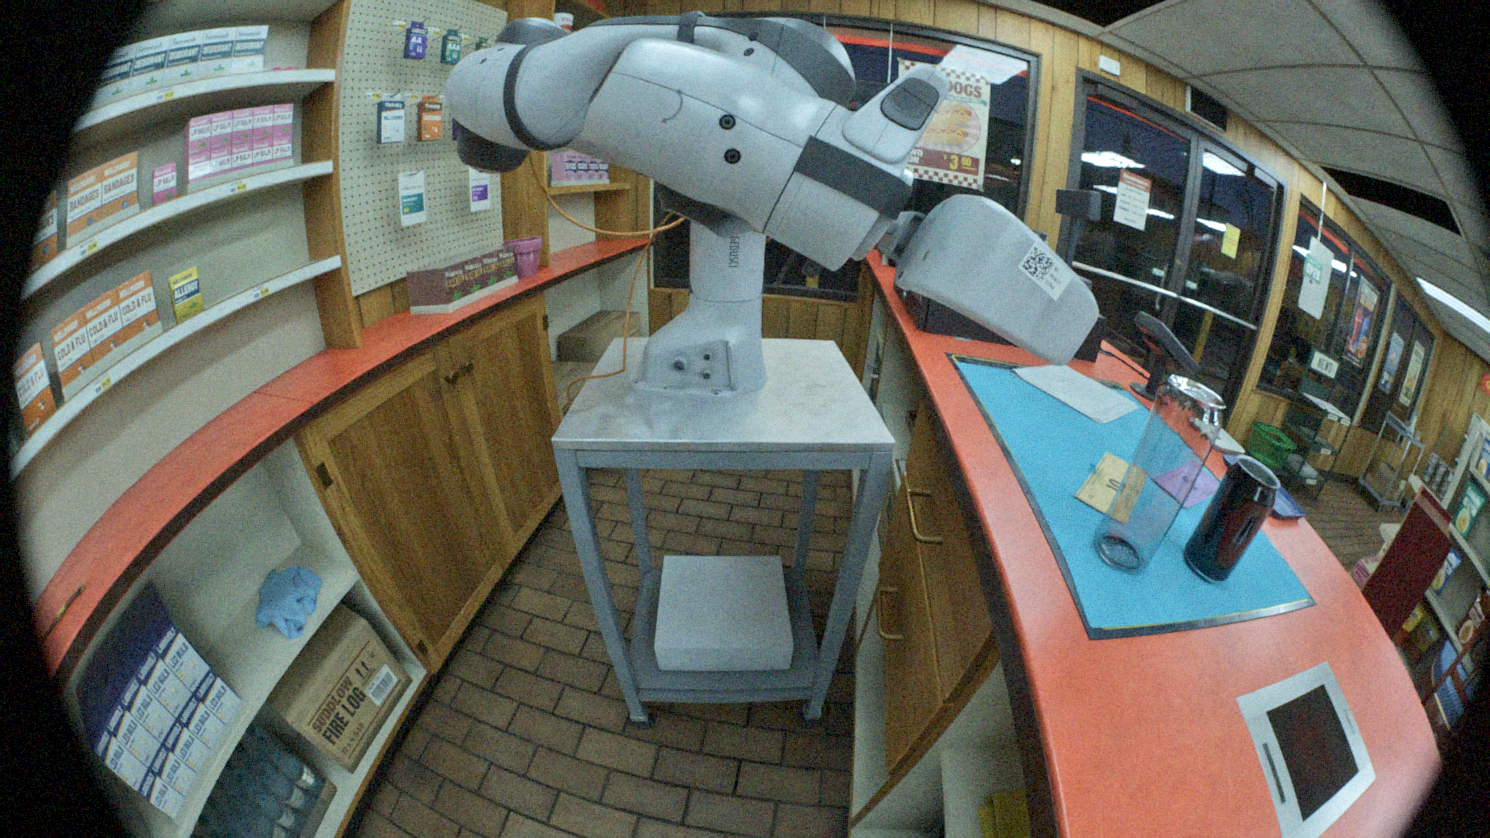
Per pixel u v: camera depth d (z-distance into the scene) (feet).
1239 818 0.352
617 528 5.509
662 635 3.063
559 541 5.202
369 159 2.528
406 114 2.727
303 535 2.371
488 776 2.625
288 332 2.215
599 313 7.607
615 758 3.031
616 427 1.985
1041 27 4.581
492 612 4.138
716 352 2.214
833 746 3.276
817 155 0.636
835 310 7.631
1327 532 5.051
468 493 3.641
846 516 5.979
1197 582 0.995
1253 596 0.893
